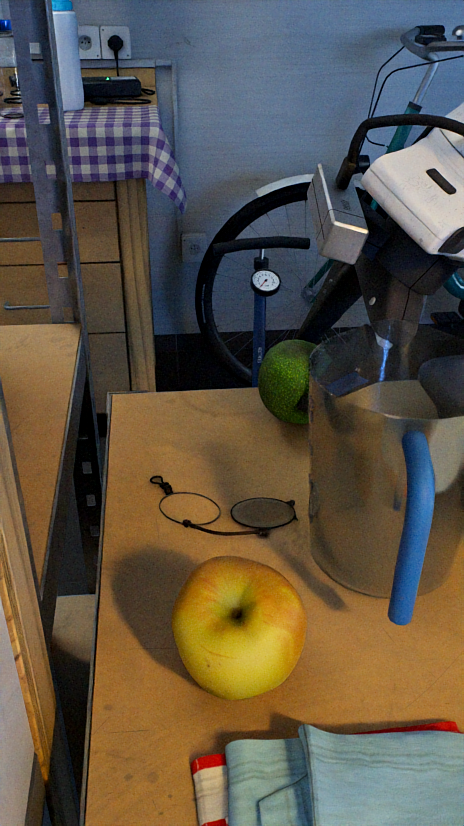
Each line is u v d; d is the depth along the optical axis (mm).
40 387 667
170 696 390
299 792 329
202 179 2389
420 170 435
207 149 2341
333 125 2343
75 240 723
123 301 1987
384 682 398
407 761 338
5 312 1947
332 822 310
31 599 363
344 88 2288
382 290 496
